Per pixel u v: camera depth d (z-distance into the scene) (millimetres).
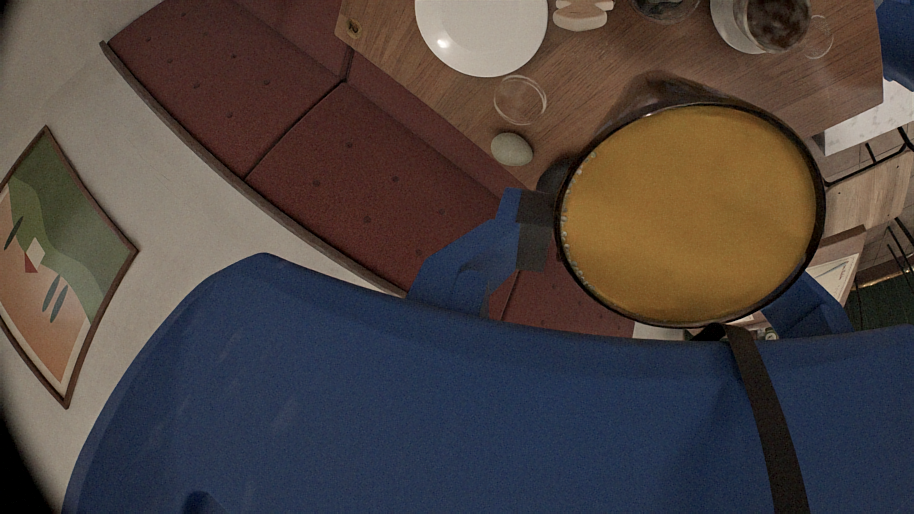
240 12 602
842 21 114
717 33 225
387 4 328
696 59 263
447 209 975
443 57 373
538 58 348
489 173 1024
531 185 572
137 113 376
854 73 142
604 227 61
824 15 127
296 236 703
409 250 854
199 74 505
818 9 127
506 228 61
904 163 249
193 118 492
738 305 53
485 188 1101
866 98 147
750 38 169
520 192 73
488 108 448
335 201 748
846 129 260
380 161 867
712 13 200
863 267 957
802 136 253
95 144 252
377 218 817
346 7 340
